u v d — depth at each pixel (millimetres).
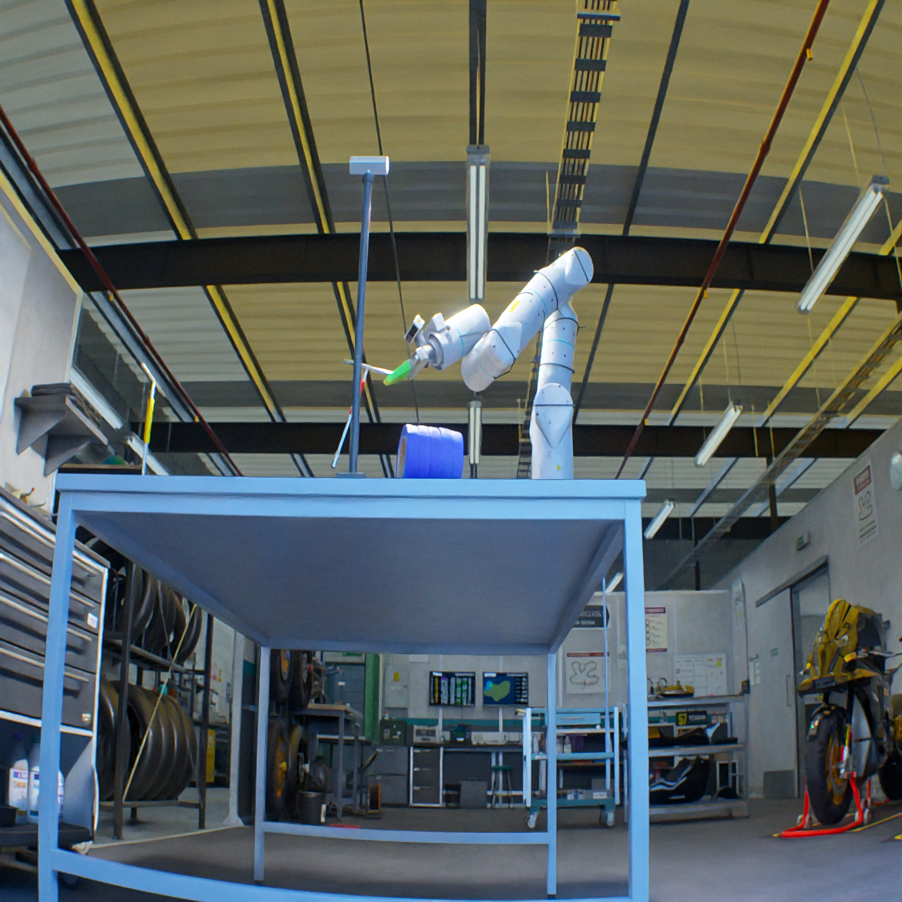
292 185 6597
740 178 6362
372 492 1529
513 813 9611
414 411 10740
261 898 1346
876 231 6803
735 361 9257
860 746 4806
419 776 10807
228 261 6937
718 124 5803
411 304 8325
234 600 2517
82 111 5627
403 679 11625
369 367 2240
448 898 2956
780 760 9338
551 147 6164
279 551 1930
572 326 2433
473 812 9829
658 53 5228
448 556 1932
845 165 6099
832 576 8227
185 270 6928
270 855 4032
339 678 17421
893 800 5353
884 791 5326
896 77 5077
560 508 1522
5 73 5123
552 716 3092
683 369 9489
